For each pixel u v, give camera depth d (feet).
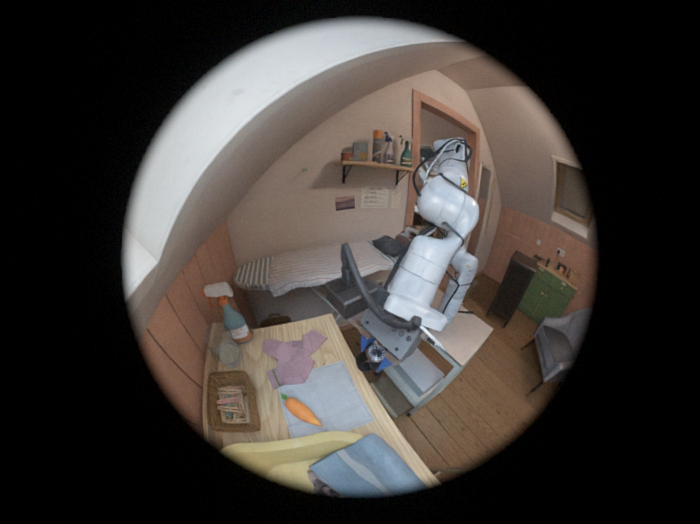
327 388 1.241
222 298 1.275
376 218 4.178
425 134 7.283
